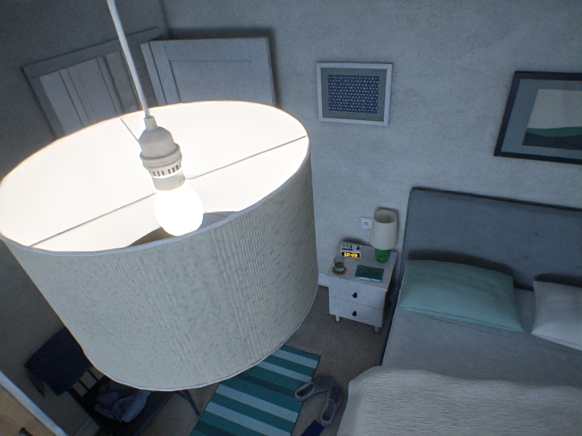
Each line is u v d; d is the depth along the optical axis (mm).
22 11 1514
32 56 1583
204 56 2080
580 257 1986
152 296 303
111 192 551
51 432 1314
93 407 1950
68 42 1720
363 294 2444
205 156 596
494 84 1759
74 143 485
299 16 1934
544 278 2160
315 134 2317
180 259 289
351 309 2586
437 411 1592
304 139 438
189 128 566
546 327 1817
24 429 1207
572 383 1691
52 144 457
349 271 2471
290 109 2283
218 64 2090
